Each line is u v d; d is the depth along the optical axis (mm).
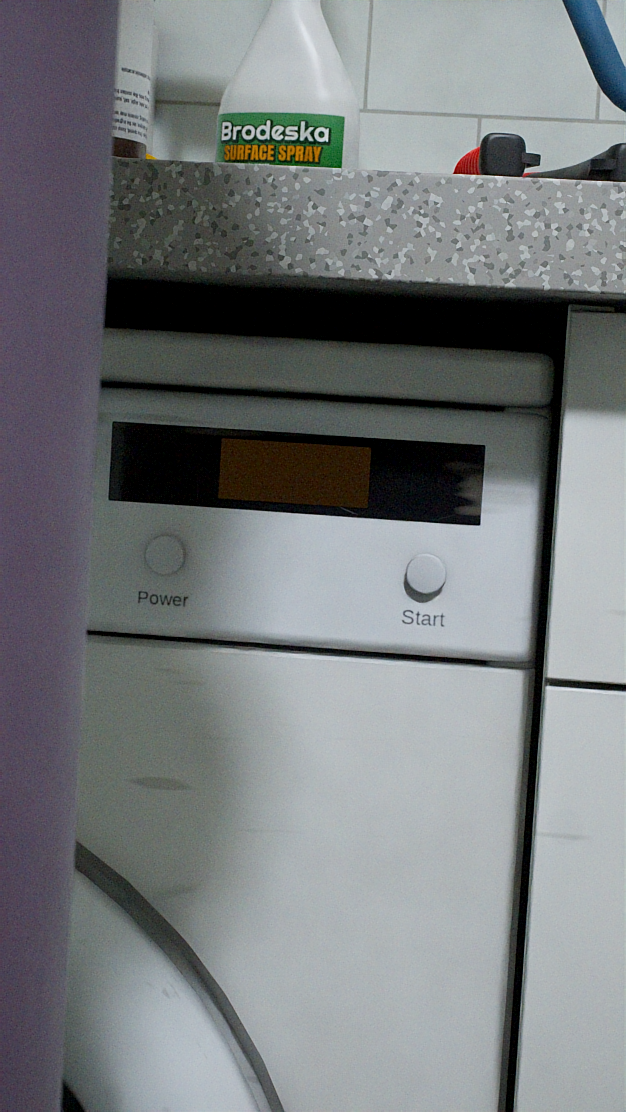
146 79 855
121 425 850
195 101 1392
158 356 850
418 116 1375
